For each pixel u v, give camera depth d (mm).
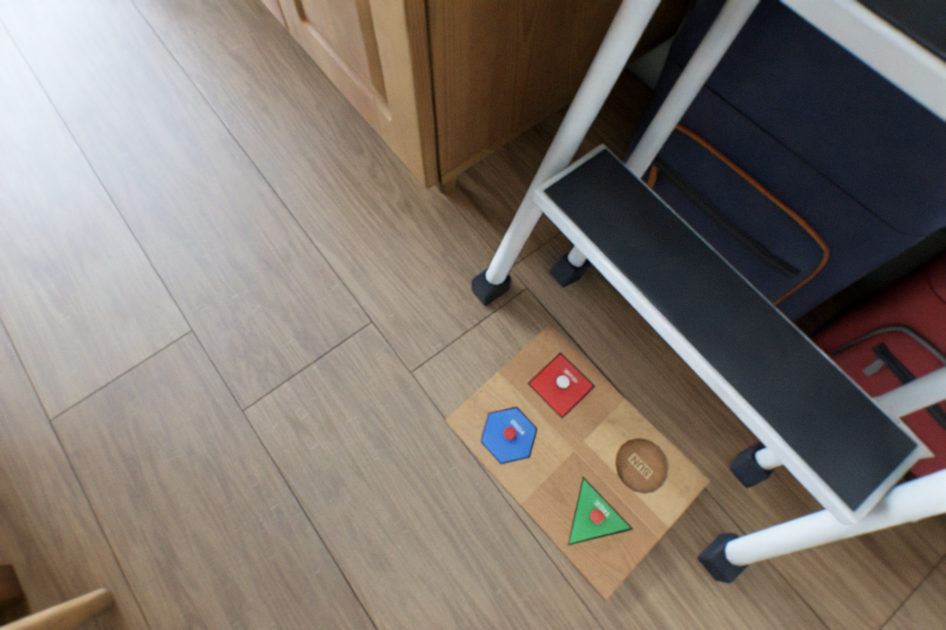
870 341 569
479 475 630
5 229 750
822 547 603
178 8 908
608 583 579
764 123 498
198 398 663
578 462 625
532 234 749
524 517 614
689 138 572
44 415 655
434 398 664
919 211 439
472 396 654
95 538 605
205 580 589
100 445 642
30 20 897
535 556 599
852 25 279
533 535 608
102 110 827
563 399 652
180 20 897
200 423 652
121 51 872
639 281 469
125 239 745
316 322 700
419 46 446
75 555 598
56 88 843
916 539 606
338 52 617
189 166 790
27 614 577
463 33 464
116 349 686
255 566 595
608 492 613
